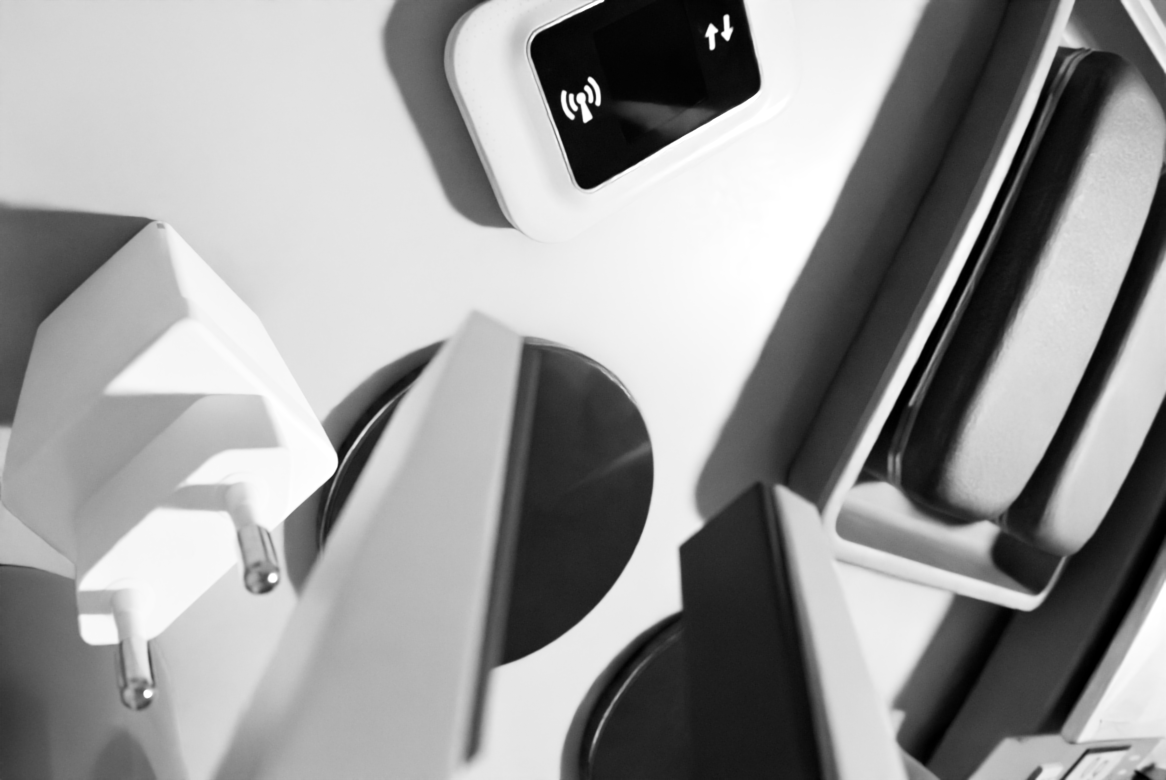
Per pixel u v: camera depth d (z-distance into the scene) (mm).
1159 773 659
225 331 121
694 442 262
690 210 232
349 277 192
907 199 272
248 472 98
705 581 70
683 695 289
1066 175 241
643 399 247
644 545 267
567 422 226
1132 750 509
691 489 269
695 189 230
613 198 205
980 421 254
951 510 268
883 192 265
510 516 50
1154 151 259
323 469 122
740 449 273
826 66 238
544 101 185
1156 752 678
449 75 180
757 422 273
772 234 249
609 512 245
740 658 62
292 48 170
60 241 161
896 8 243
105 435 106
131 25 154
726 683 62
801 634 61
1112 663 340
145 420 108
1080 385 296
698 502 272
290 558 209
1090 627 351
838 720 55
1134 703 370
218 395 111
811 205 253
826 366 280
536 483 228
